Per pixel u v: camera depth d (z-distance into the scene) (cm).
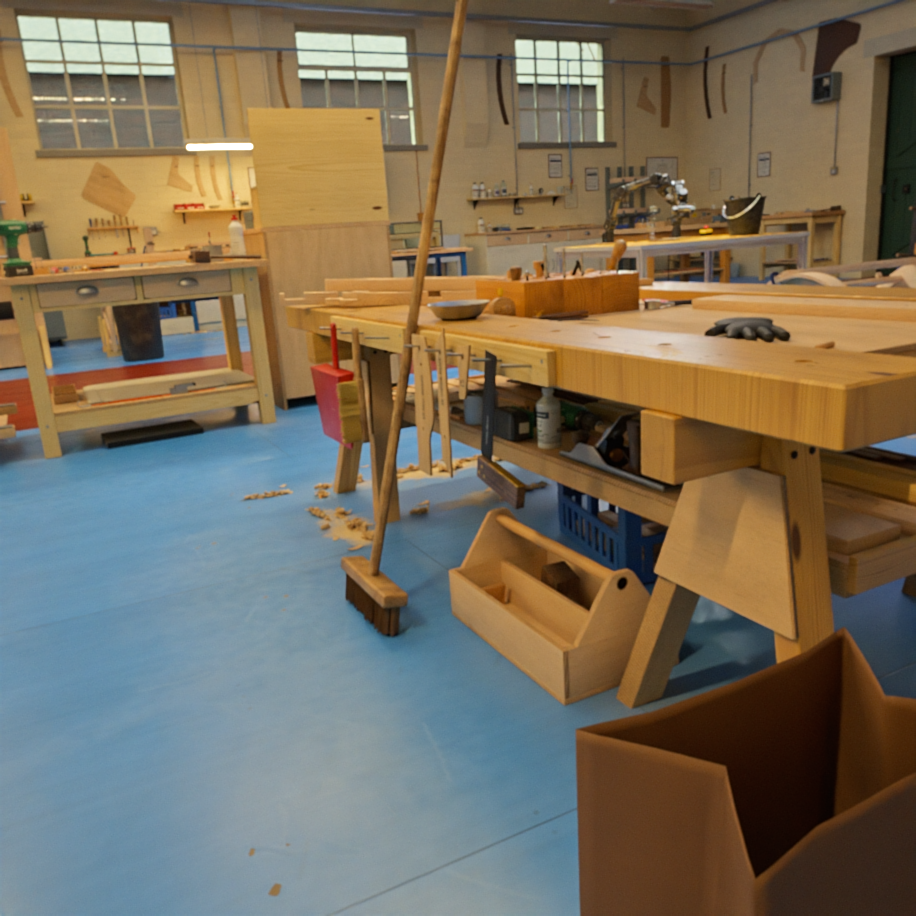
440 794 128.7
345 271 443.9
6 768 143.1
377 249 449.5
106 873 117.0
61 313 865.3
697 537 129.9
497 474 150.0
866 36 987.8
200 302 933.5
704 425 113.4
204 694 162.8
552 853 114.9
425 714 150.7
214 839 122.3
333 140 426.8
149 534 259.6
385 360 258.4
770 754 82.4
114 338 738.6
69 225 920.1
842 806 88.3
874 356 103.0
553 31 1139.4
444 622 186.3
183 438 393.2
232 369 460.3
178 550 243.6
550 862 113.3
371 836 120.6
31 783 138.5
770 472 117.2
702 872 68.5
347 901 109.0
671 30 1207.2
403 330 185.9
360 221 442.0
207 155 970.4
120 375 624.4
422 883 111.2
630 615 153.2
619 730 72.8
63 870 118.1
